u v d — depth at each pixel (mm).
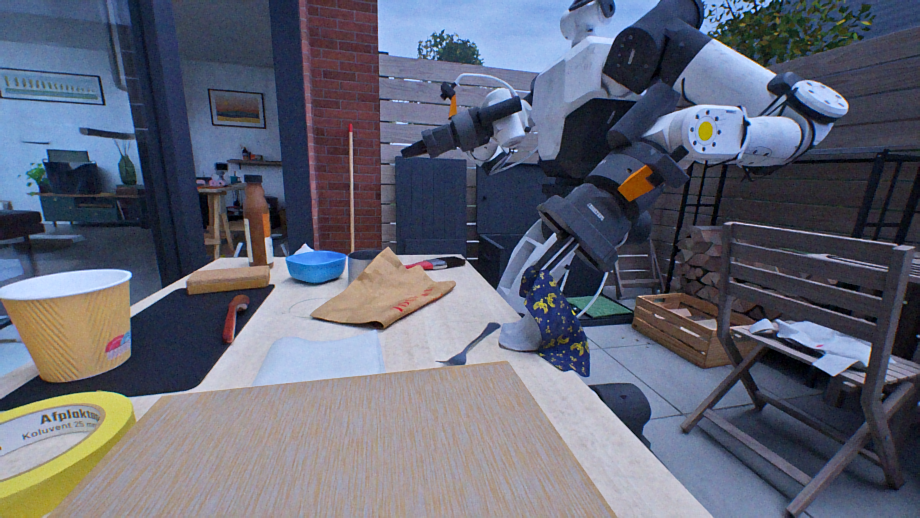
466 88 2506
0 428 251
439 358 410
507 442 238
